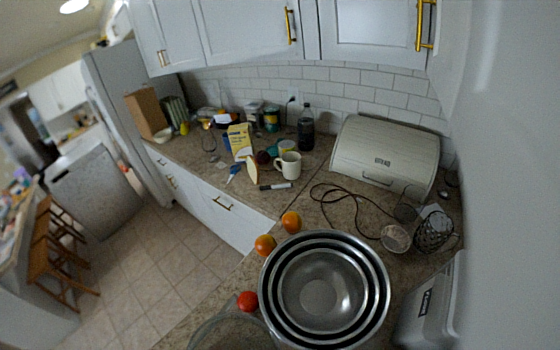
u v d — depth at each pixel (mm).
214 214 1208
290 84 987
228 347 341
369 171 645
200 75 1457
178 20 805
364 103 769
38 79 2056
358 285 352
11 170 2048
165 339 362
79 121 2827
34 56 1823
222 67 1244
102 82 1158
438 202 509
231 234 1255
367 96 739
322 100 916
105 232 1752
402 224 498
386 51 374
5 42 923
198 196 1246
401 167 559
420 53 314
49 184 1223
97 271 1465
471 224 58
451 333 119
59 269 1276
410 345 212
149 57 1232
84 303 1176
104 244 1747
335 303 374
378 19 340
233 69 1191
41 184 3535
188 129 1357
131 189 1971
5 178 1966
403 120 675
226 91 1371
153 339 970
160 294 1268
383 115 733
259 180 811
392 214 538
